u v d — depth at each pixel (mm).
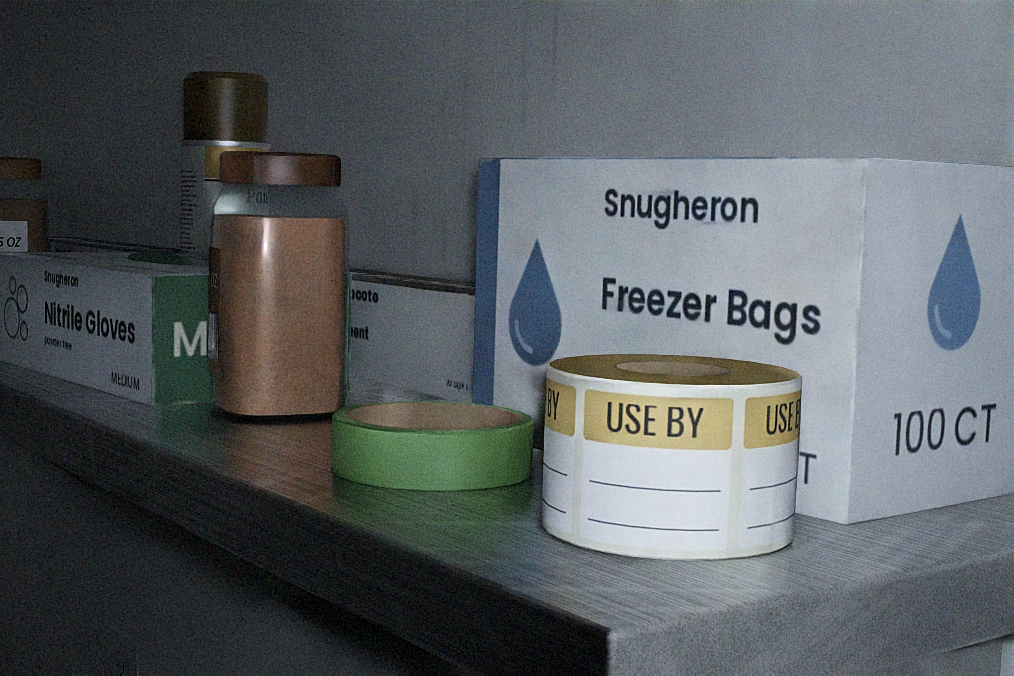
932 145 653
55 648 1674
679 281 582
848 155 693
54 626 1673
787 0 720
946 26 644
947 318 547
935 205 535
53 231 1623
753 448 464
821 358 526
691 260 577
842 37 693
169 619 1395
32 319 874
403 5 1010
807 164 528
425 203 997
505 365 675
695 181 573
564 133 869
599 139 843
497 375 681
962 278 550
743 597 422
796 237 533
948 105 645
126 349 771
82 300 814
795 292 535
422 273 1004
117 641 1496
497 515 521
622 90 825
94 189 1514
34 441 770
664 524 461
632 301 605
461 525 503
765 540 472
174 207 1346
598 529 470
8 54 1729
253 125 1036
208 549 1314
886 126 674
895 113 669
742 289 556
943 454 555
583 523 474
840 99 695
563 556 464
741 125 749
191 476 604
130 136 1427
